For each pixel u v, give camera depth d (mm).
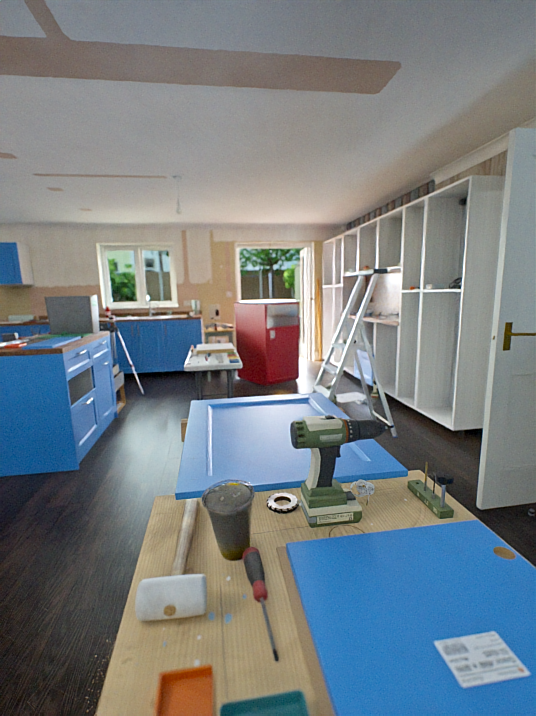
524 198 1852
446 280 3538
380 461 1040
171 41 1705
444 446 3058
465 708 422
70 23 1576
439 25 1646
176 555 670
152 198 4458
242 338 5419
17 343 2804
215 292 6446
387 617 542
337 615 547
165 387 5249
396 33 1690
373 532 732
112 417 3915
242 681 479
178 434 3471
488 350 3091
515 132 1784
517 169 1818
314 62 1889
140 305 6444
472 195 2825
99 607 1562
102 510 2269
